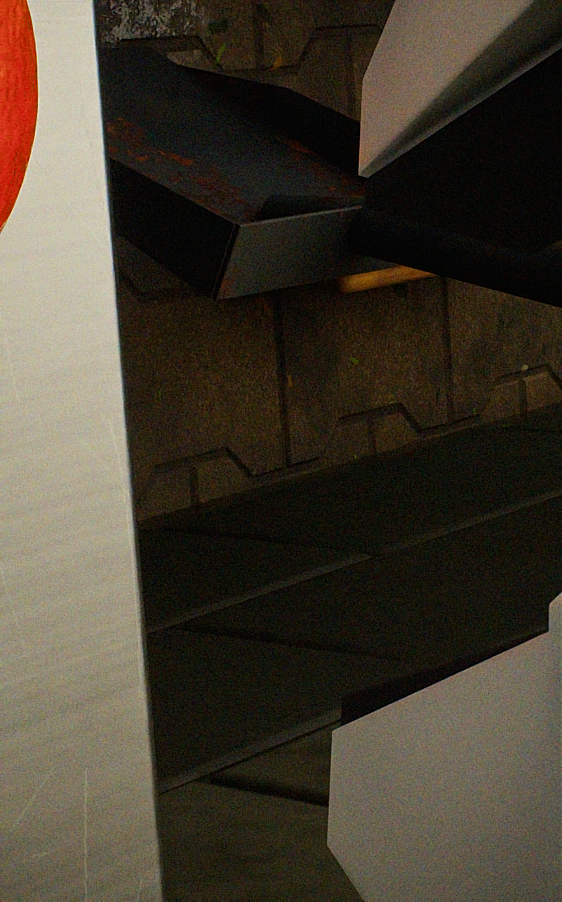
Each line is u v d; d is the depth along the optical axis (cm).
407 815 11.3
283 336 169.3
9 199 23.1
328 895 87.8
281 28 167.4
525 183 12.9
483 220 13.4
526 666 10.3
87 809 32.4
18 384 31.0
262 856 92.5
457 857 10.7
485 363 188.4
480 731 10.7
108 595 32.5
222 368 164.4
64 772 32.0
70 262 31.6
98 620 32.4
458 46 12.3
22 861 31.5
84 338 31.9
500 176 12.8
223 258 124.8
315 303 171.8
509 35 11.8
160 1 157.9
